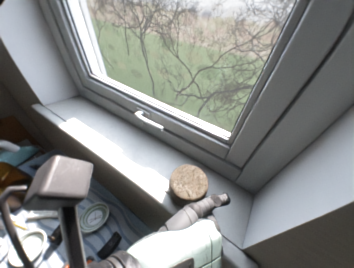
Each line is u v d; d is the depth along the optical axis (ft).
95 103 2.227
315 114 0.766
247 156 1.179
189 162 1.553
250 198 1.321
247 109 1.004
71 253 0.287
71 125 1.844
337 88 0.670
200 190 1.129
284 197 0.829
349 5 0.536
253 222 1.069
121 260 0.384
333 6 0.566
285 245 0.734
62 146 3.341
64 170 0.271
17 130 3.585
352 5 0.530
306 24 0.635
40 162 2.201
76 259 0.293
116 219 1.722
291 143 0.910
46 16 1.665
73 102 2.195
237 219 1.177
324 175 0.617
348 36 0.571
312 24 0.625
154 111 1.564
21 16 1.544
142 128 1.849
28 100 2.471
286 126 0.871
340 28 0.588
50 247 1.498
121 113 1.941
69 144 2.700
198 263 0.462
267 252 0.864
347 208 0.461
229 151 1.265
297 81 0.752
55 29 1.707
